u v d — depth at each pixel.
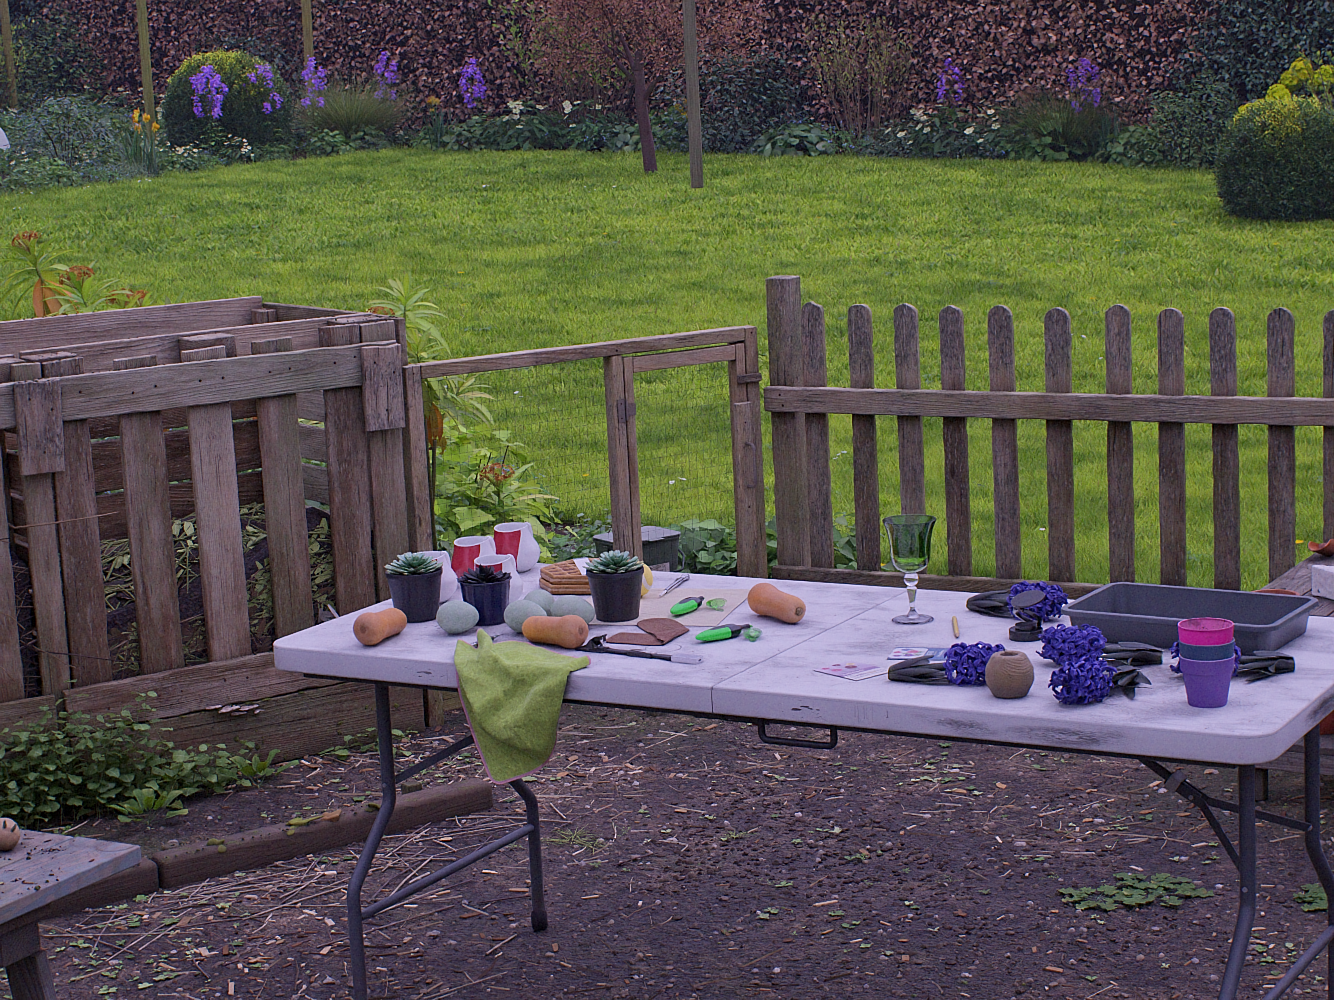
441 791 6.183
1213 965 5.009
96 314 7.174
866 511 7.448
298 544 6.707
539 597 4.766
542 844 5.952
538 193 21.535
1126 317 6.989
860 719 4.158
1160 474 7.023
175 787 6.427
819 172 22.934
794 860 5.755
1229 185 19.095
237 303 7.409
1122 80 23.733
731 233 18.451
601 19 23.069
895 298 15.215
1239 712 3.966
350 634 4.782
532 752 4.469
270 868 5.864
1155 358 13.165
